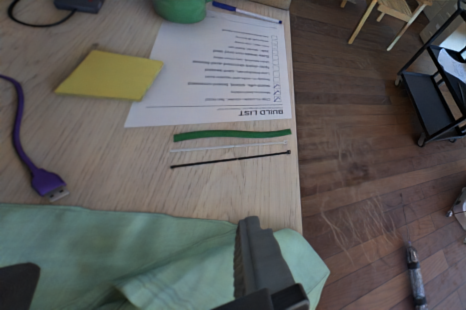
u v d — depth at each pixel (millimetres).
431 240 1147
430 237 1154
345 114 1362
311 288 269
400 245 1050
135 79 310
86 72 287
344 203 1036
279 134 373
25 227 201
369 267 929
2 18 283
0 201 204
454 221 1293
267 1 546
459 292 1058
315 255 290
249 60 433
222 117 345
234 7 484
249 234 111
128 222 233
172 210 257
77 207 223
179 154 291
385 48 2094
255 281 76
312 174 1042
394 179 1258
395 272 969
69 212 218
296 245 281
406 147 1456
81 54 302
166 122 304
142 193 253
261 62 445
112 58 312
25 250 195
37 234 202
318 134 1185
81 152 248
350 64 1682
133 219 236
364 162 1225
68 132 252
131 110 293
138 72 317
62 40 301
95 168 246
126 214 236
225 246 249
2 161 218
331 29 1833
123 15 363
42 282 190
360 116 1415
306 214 929
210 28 432
